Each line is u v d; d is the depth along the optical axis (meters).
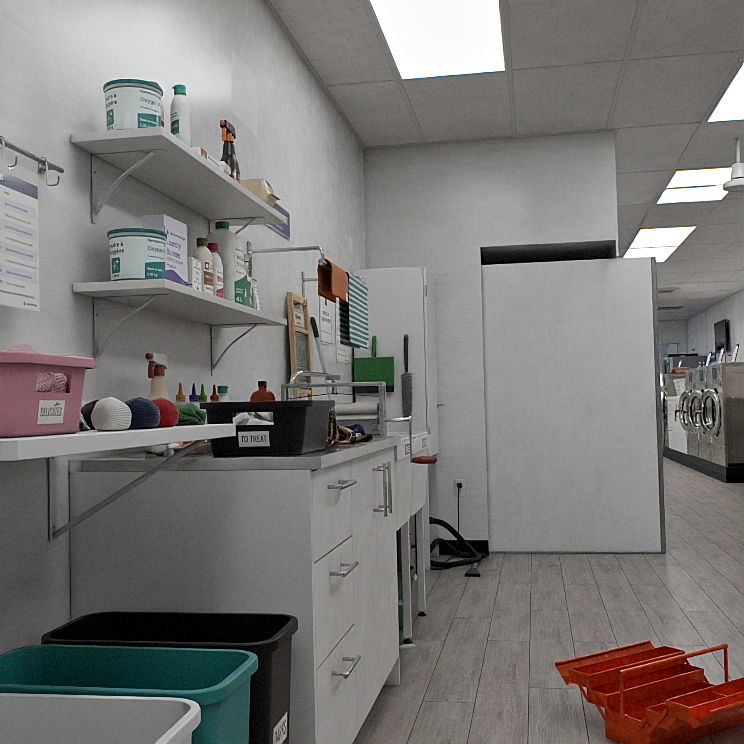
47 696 1.458
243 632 2.003
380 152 6.249
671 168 7.009
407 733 2.805
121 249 2.251
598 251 6.415
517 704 3.049
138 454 2.378
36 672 1.768
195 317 2.908
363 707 2.621
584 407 6.043
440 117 5.624
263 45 3.933
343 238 5.502
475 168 6.133
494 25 4.260
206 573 2.119
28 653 1.764
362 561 2.671
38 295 1.960
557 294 6.095
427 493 5.552
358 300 4.184
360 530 2.655
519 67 4.815
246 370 3.566
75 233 2.255
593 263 6.061
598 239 5.981
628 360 6.003
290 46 4.388
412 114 5.545
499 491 6.122
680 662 3.019
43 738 1.452
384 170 6.240
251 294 3.146
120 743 1.432
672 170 7.060
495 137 6.068
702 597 4.612
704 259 11.670
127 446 1.507
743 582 4.959
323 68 4.762
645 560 5.707
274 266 4.000
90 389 2.307
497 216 6.098
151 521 2.146
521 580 5.164
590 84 5.100
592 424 6.031
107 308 2.413
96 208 2.340
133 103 2.253
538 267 6.122
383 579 3.021
